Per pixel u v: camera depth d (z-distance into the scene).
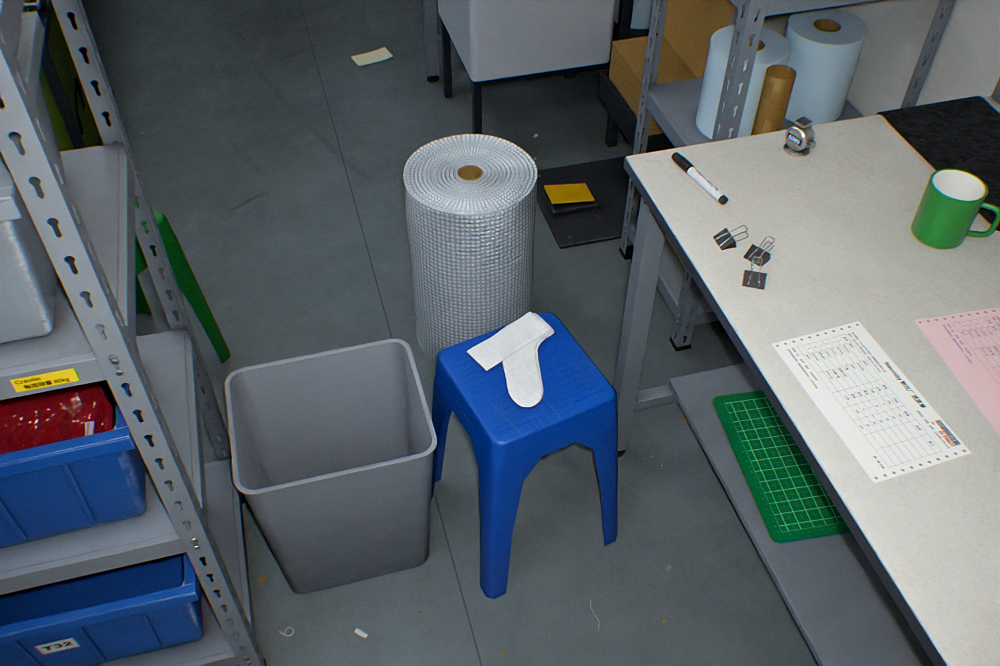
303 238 2.636
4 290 1.024
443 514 2.000
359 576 1.869
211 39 3.420
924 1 1.887
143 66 3.285
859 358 1.241
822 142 1.591
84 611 1.466
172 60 3.315
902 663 1.566
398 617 1.834
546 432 1.598
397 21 3.519
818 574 1.682
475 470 2.080
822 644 1.589
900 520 1.066
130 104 3.115
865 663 1.566
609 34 2.662
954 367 1.229
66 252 0.962
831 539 1.732
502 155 2.071
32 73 1.096
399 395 1.879
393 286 2.499
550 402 1.625
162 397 1.553
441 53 3.355
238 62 3.307
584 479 2.064
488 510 1.691
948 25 1.834
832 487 1.103
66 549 1.352
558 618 1.834
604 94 2.646
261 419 1.824
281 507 1.601
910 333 1.274
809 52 1.991
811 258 1.382
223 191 2.786
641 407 2.003
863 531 1.057
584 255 2.589
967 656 0.953
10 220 0.965
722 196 1.462
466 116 3.071
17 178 0.889
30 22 1.162
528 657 1.778
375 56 3.337
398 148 2.943
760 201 1.477
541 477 2.068
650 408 2.207
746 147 1.580
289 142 2.964
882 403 1.187
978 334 1.273
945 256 1.386
